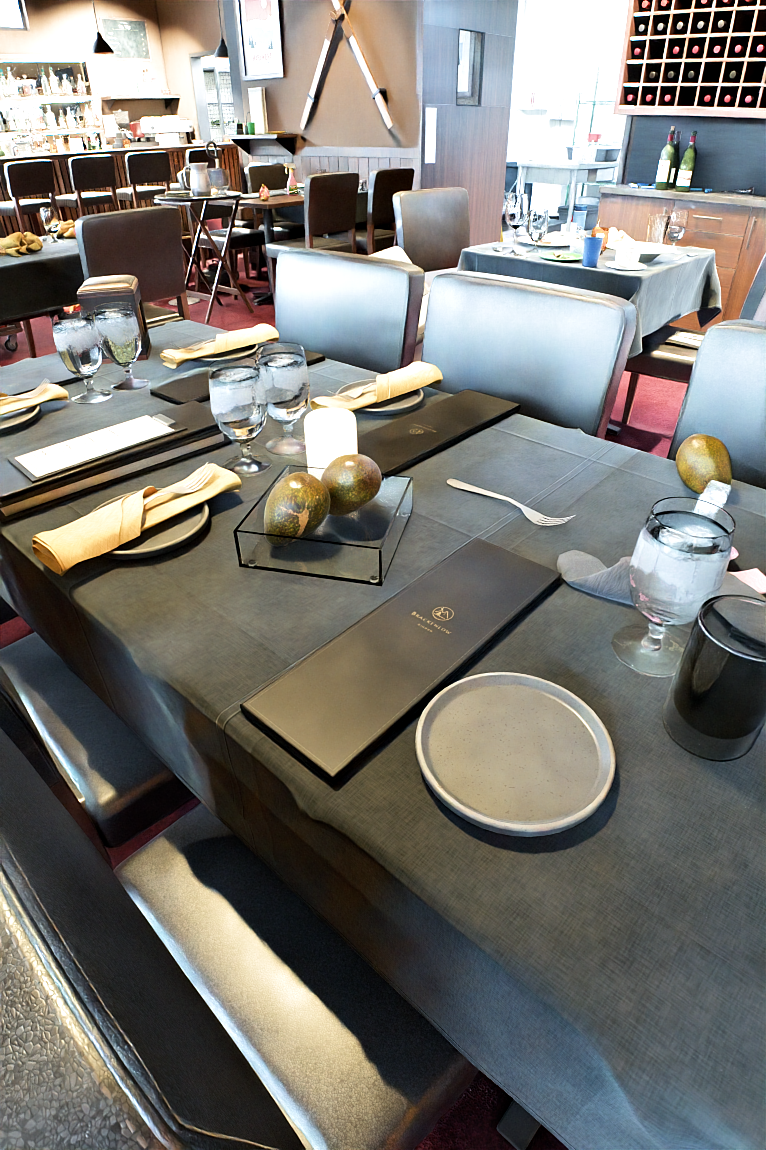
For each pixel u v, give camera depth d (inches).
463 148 160.86
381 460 38.35
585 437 42.13
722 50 119.82
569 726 21.68
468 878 17.82
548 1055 16.78
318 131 207.36
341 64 189.92
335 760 20.59
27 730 26.57
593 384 46.40
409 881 17.94
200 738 25.05
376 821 19.33
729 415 41.01
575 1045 15.43
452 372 54.37
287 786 20.87
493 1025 18.57
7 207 196.41
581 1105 17.04
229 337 56.06
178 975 16.00
